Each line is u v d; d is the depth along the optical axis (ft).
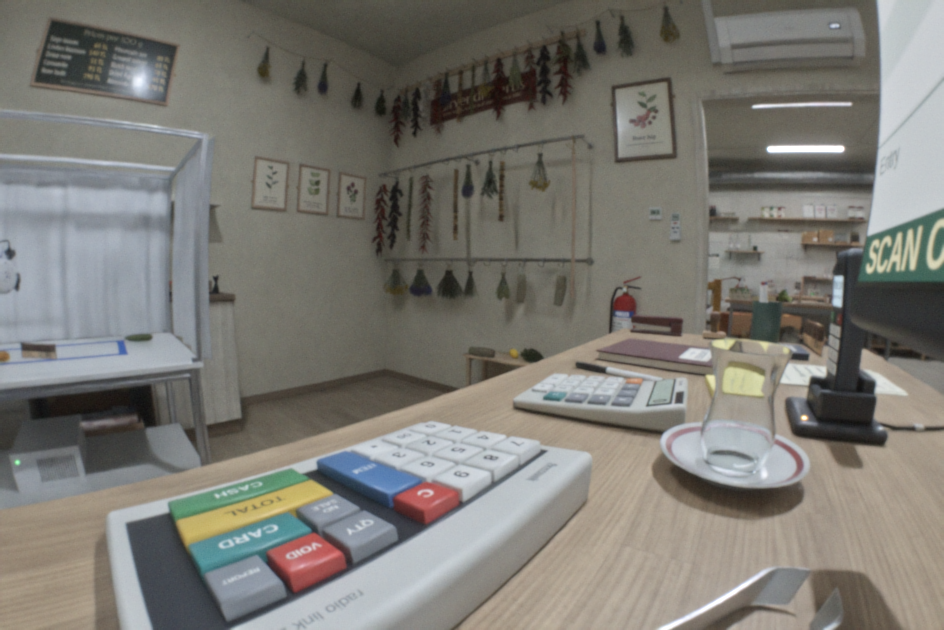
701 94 6.612
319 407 9.315
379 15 9.038
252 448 6.682
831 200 16.572
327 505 0.496
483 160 10.059
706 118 14.207
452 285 10.252
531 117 9.118
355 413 9.100
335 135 10.553
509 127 9.520
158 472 4.035
